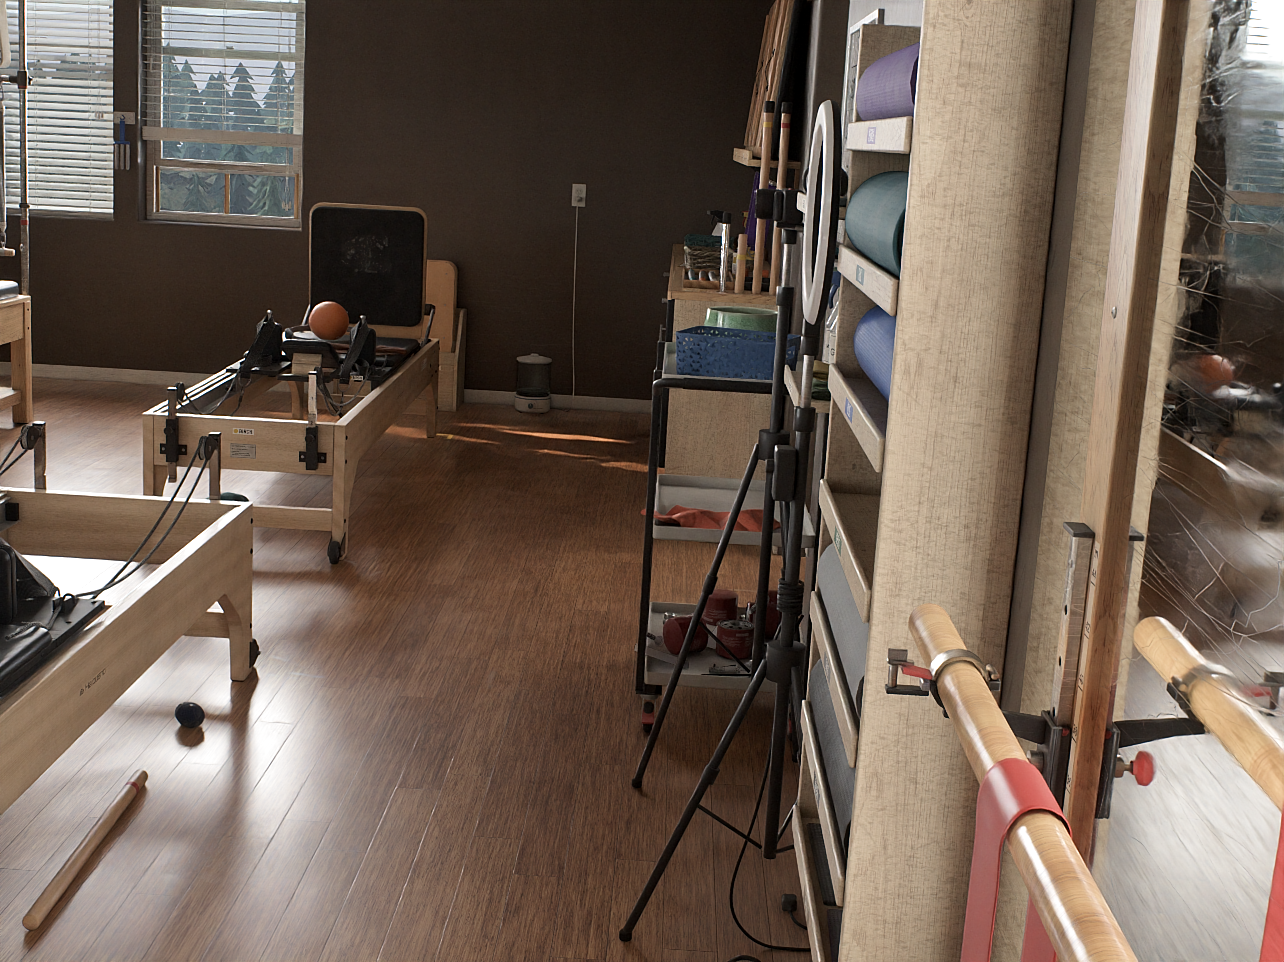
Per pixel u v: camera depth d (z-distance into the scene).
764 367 3.891
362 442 5.680
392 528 5.910
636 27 8.282
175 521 3.857
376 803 3.513
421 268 7.475
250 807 3.452
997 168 1.831
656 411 3.882
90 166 8.551
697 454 5.983
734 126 8.371
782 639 2.844
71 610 3.127
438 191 8.478
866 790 1.988
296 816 3.422
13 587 2.982
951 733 1.971
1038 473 1.840
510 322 8.610
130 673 3.282
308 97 8.396
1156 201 1.419
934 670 1.549
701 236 7.517
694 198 8.452
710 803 3.619
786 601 2.816
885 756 1.979
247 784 3.571
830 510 2.414
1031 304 1.862
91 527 4.183
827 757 2.296
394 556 5.530
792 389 3.106
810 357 2.741
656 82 8.336
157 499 4.166
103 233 8.567
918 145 1.829
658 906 3.116
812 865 2.541
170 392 5.287
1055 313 1.803
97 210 8.614
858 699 2.014
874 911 2.021
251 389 6.656
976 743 1.363
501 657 4.538
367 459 7.091
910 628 1.733
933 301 1.864
